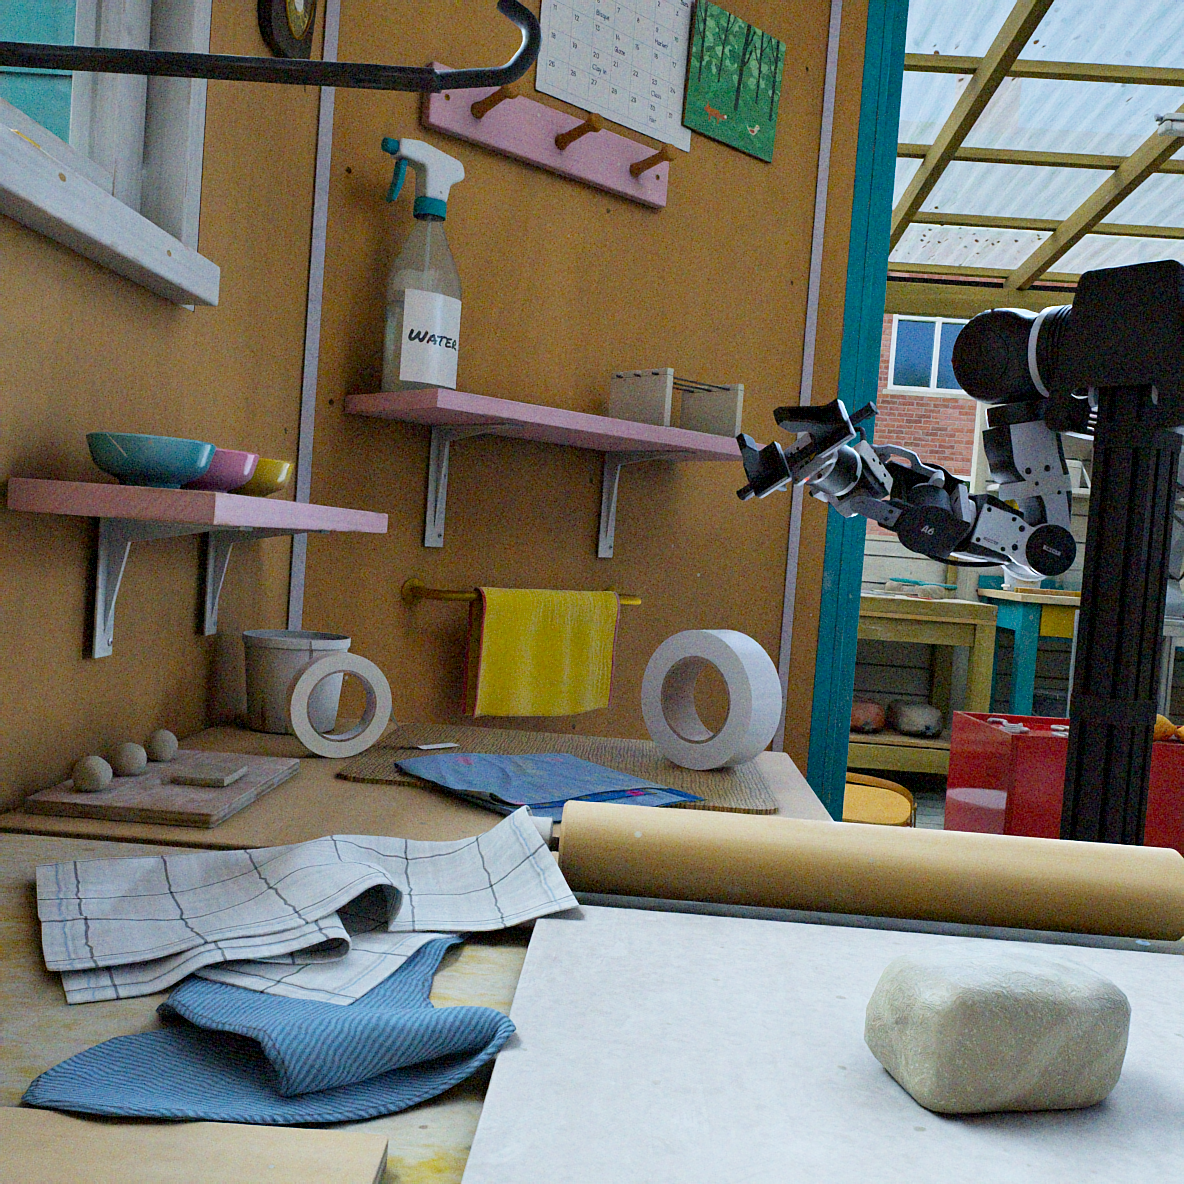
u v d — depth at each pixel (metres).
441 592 1.247
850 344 1.710
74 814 0.668
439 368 1.182
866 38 1.693
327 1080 0.355
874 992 0.385
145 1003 0.423
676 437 1.307
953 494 1.340
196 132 0.874
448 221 1.280
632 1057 0.380
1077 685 1.217
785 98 1.643
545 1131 0.329
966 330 1.305
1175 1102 0.376
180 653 0.917
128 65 0.489
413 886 0.569
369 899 0.541
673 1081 0.365
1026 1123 0.354
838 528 1.721
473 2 1.279
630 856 0.559
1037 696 4.755
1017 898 0.552
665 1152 0.322
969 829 2.233
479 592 1.275
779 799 0.858
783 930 0.521
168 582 0.884
